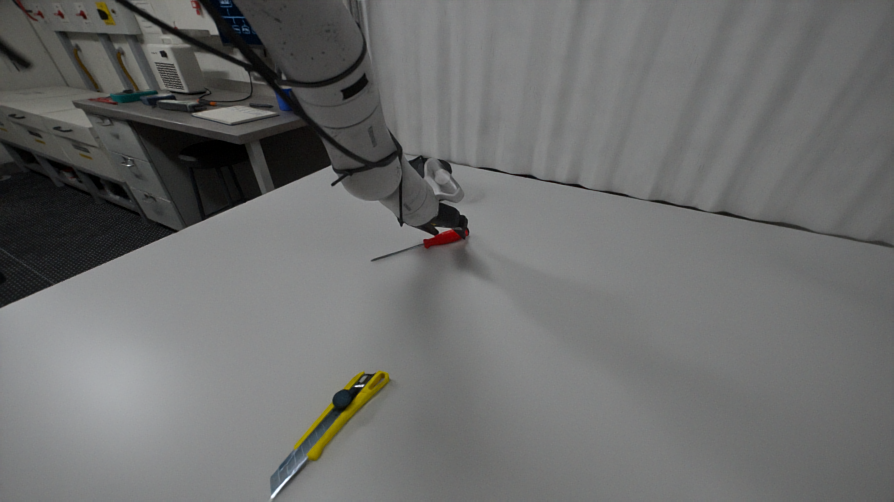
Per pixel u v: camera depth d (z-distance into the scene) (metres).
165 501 0.331
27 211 2.250
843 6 0.623
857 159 0.713
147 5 1.967
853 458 0.374
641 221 0.830
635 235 0.773
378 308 0.560
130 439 0.379
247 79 1.914
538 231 0.781
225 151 1.654
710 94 0.773
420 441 0.382
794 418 0.412
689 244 0.744
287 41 0.210
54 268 1.740
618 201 0.924
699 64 0.744
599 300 0.585
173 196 1.810
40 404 0.412
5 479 0.345
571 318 0.548
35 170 2.692
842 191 0.744
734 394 0.438
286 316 0.542
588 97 0.883
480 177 1.057
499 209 0.873
